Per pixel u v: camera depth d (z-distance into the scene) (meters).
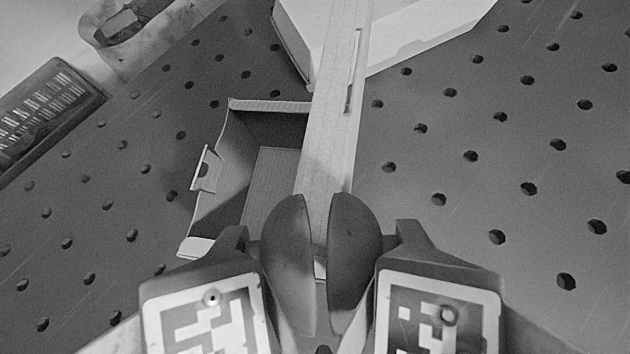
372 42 0.253
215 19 0.379
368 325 0.053
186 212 0.270
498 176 0.237
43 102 0.970
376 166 0.258
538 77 0.268
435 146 0.257
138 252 0.262
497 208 0.227
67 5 0.878
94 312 0.246
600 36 0.275
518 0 0.309
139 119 0.328
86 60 0.995
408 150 0.259
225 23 0.373
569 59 0.270
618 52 0.265
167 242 0.261
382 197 0.246
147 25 0.797
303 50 0.252
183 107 0.325
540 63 0.273
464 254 0.218
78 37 0.942
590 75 0.260
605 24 0.279
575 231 0.212
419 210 0.236
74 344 0.238
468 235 0.222
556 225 0.215
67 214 0.291
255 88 0.319
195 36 0.372
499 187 0.233
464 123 0.261
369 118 0.279
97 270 0.261
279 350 0.212
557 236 0.212
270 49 0.343
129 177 0.298
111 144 0.320
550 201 0.223
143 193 0.287
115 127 0.329
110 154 0.314
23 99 0.899
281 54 0.334
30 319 0.252
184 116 0.319
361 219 0.070
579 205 0.218
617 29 0.275
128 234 0.272
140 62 0.843
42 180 0.315
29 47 0.867
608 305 0.191
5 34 0.814
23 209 0.303
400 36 0.258
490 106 0.264
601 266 0.200
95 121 0.339
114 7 0.918
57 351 0.237
